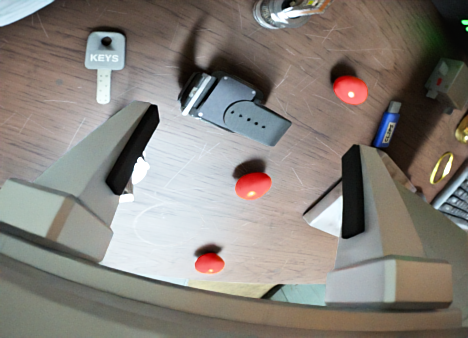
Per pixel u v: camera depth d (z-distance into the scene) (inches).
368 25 7.03
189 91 5.60
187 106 5.28
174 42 6.11
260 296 75.68
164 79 6.61
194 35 6.13
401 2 6.73
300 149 9.19
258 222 10.82
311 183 10.34
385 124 9.25
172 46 6.16
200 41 6.26
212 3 5.73
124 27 5.54
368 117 9.20
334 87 7.54
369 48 7.53
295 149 9.13
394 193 2.30
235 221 10.41
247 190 8.38
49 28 4.96
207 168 8.61
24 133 6.23
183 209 9.34
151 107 2.76
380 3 6.64
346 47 7.34
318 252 13.74
